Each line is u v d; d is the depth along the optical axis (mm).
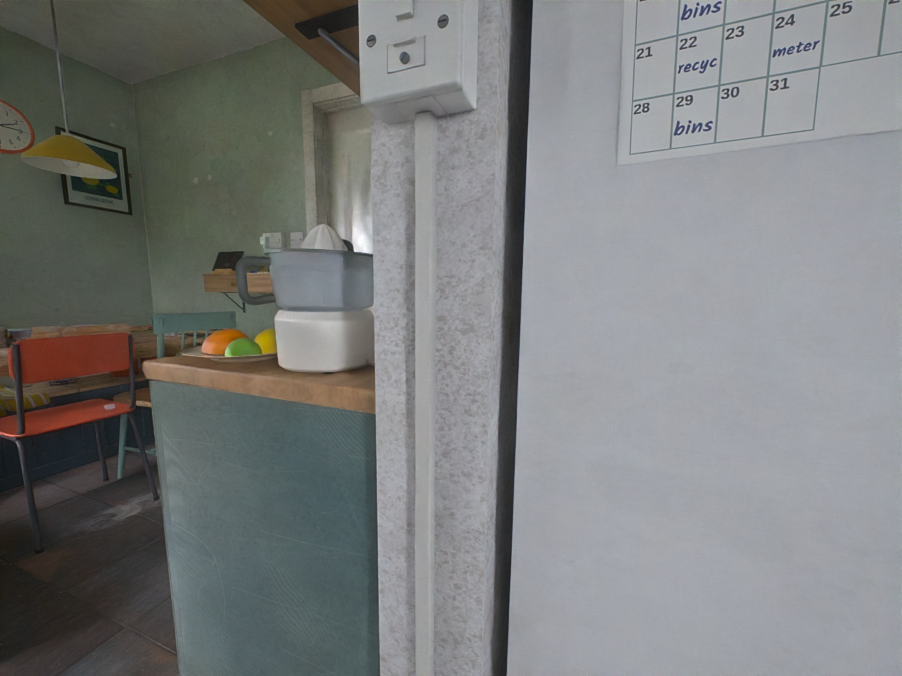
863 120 232
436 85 269
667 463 298
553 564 344
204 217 2357
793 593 277
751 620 290
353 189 2031
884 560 255
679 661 314
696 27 256
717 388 279
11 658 993
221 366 509
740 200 260
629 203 285
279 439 465
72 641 1044
